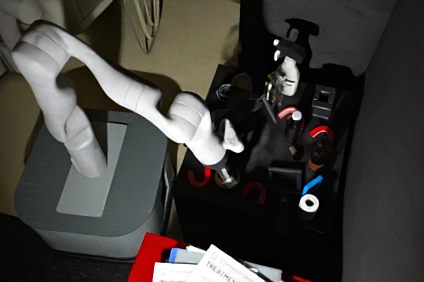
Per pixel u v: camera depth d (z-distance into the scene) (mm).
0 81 2179
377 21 1288
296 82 1352
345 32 1351
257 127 1352
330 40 1393
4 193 1895
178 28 2323
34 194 1561
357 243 918
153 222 1595
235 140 1054
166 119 906
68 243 1618
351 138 1383
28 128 2047
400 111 826
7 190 1901
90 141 1409
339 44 1397
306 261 1408
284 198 1212
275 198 1238
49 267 1740
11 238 1800
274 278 946
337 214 1288
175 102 932
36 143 1660
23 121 2066
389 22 1240
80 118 1322
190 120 913
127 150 1636
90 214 1509
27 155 1979
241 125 1357
